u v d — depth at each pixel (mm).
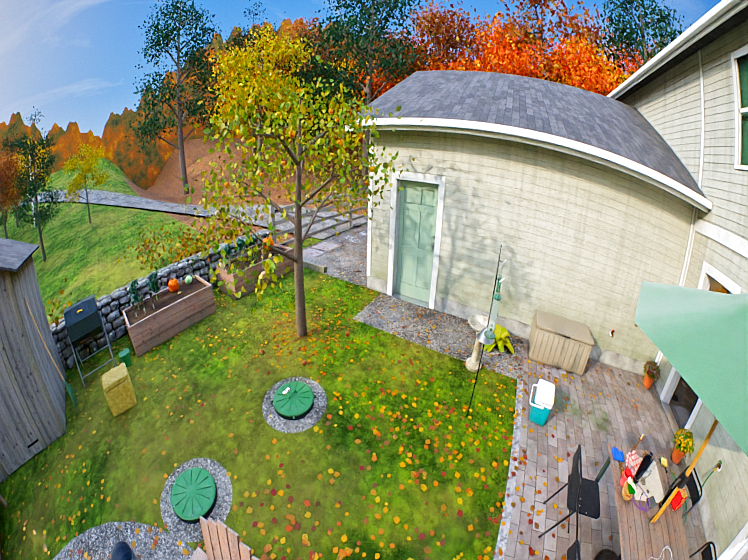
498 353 4088
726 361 346
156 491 1759
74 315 2325
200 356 3679
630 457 1331
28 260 1522
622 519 972
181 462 2140
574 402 2984
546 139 3014
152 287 3988
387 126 4376
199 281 4913
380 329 4669
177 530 1533
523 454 2460
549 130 3187
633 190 2694
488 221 4297
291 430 2789
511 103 4109
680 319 665
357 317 4985
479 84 5221
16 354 993
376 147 5032
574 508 1418
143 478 1807
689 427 1552
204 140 2128
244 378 3418
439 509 2070
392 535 1882
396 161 4902
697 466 1137
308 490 2208
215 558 1075
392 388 3467
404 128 4230
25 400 1067
